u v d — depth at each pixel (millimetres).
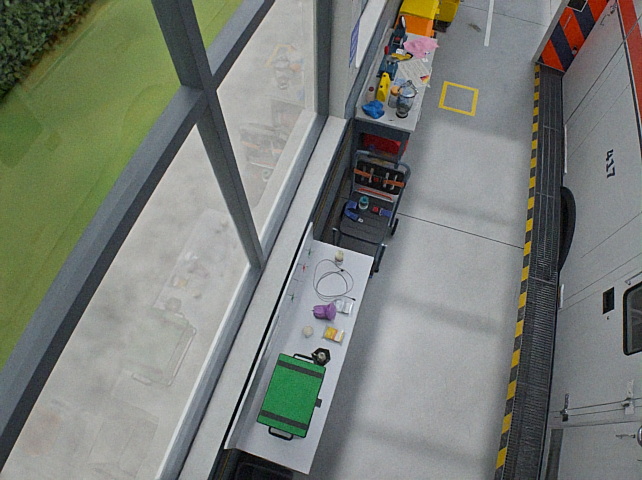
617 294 2328
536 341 3273
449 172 3699
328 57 2108
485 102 4129
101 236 785
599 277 2599
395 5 3579
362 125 3013
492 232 3403
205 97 994
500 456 2584
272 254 2097
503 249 3327
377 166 2722
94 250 771
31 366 662
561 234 3393
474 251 3319
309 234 2233
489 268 3246
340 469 2566
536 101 4149
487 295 3137
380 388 2815
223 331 1869
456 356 2916
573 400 2452
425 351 2936
